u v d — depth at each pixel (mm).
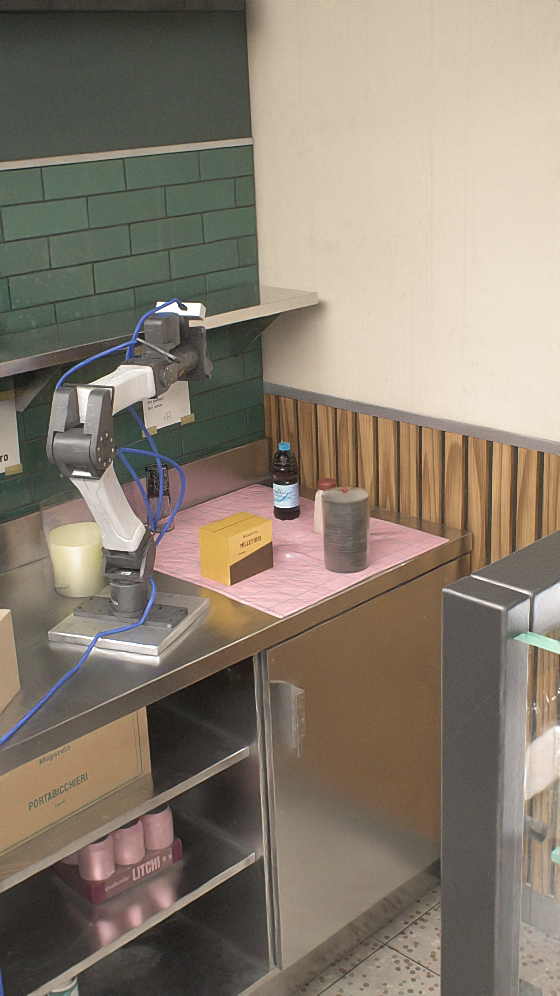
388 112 2479
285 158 2704
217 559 2372
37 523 2517
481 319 2453
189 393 2774
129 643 2120
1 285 2375
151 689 2027
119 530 2124
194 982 2433
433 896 2903
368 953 2727
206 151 2665
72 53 2385
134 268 2593
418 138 2445
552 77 2208
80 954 2129
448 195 2430
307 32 2569
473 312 2462
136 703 2009
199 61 2606
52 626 2235
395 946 2745
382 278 2602
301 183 2691
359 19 2468
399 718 2550
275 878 2380
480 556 2607
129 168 2531
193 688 2382
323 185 2649
